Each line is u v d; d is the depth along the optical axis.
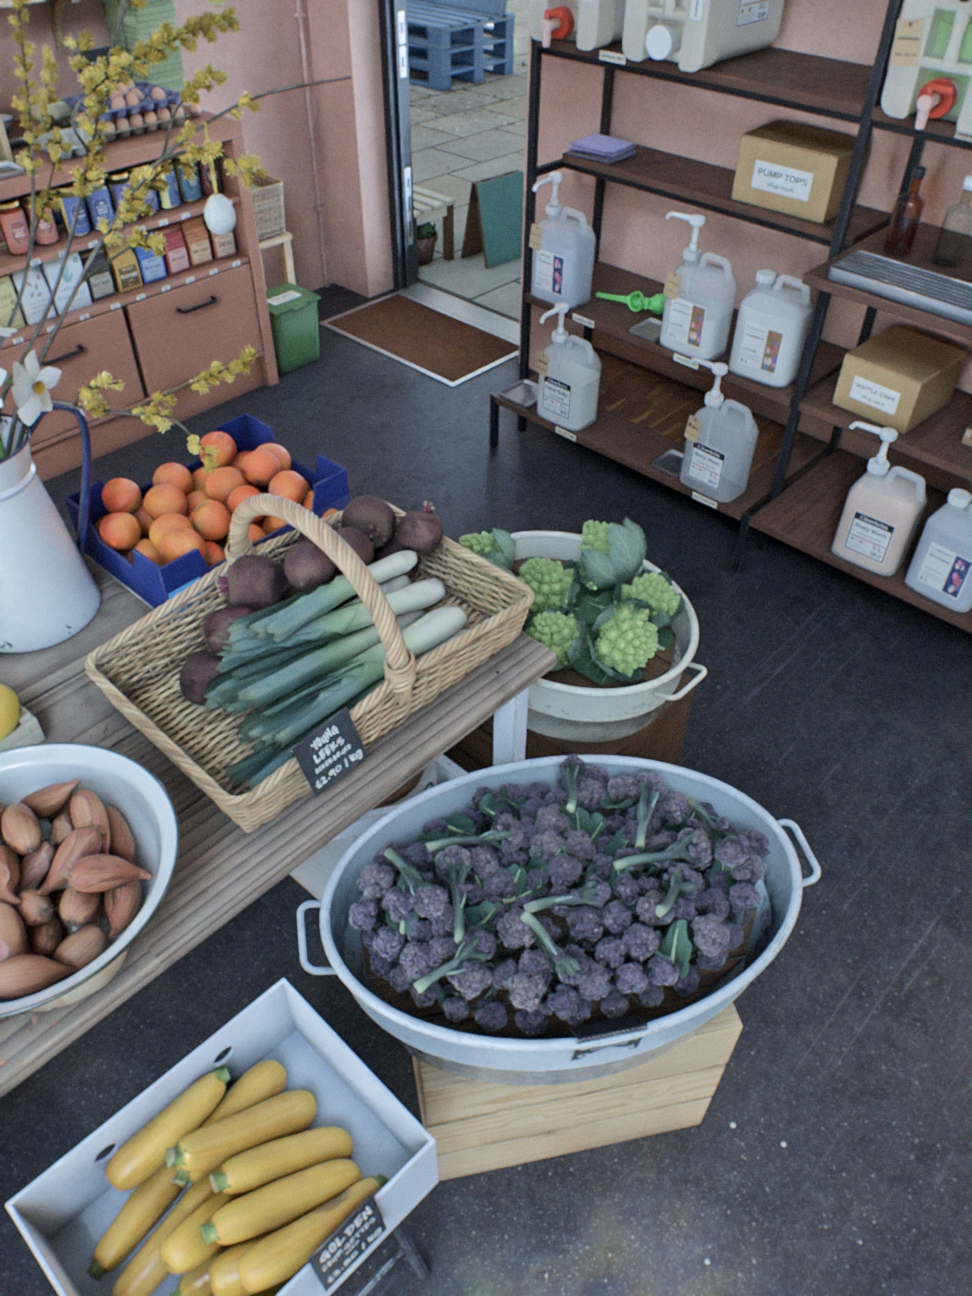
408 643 1.413
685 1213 1.636
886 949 2.005
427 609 1.583
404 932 1.355
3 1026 1.108
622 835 1.446
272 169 3.966
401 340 4.041
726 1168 1.690
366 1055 1.837
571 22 2.490
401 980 1.362
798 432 3.128
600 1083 1.513
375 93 3.859
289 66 3.794
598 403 3.248
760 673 2.607
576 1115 1.588
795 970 1.971
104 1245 1.141
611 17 2.468
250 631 1.382
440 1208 1.641
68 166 2.793
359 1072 1.233
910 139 2.473
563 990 1.294
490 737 2.124
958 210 2.479
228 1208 1.104
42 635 1.562
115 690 1.373
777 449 3.045
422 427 3.534
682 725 2.144
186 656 1.543
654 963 1.307
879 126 2.171
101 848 1.113
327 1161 1.186
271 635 1.373
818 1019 1.893
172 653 1.571
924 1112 1.759
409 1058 1.834
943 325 2.102
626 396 3.285
